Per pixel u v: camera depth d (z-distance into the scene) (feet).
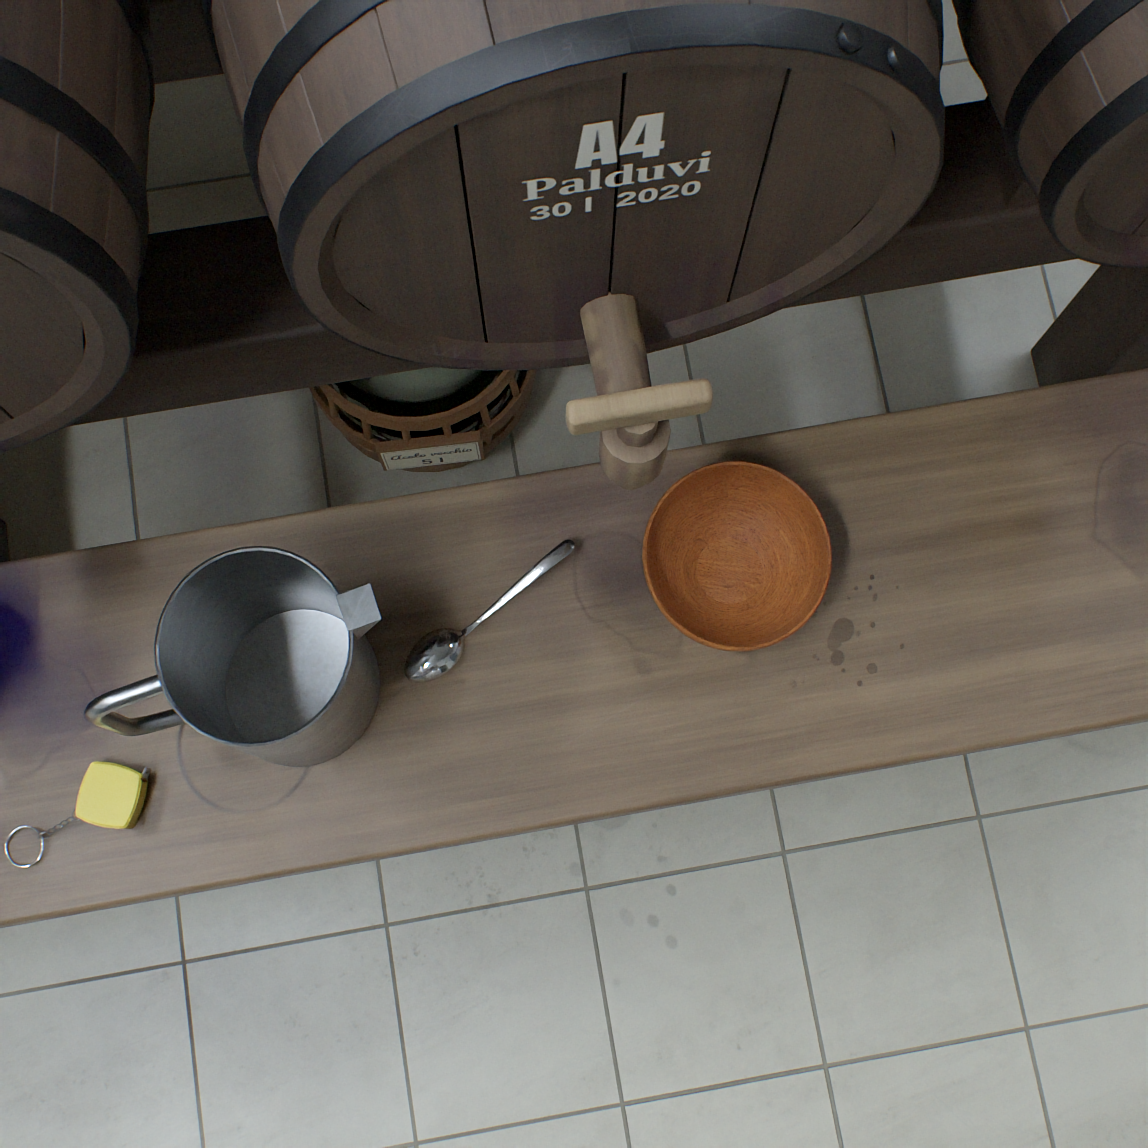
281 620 3.152
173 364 2.923
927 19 2.068
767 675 3.144
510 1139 4.116
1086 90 2.254
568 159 2.048
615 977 4.212
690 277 2.513
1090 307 4.121
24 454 4.543
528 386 4.280
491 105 1.836
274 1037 4.173
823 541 3.043
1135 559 3.203
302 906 4.252
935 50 2.111
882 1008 4.197
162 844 3.062
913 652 3.156
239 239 2.932
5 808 3.076
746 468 3.074
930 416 3.272
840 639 3.162
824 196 2.303
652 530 3.057
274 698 3.116
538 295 2.474
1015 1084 4.154
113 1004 4.191
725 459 3.248
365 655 2.861
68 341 2.315
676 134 2.034
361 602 2.669
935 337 4.640
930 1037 4.180
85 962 4.216
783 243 2.446
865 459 3.250
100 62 2.137
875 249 2.479
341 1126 4.122
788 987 4.208
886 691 3.138
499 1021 4.185
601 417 2.308
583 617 3.170
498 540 3.206
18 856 3.055
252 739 3.097
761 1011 4.194
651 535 3.059
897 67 1.933
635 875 4.275
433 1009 4.191
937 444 3.258
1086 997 4.206
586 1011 4.192
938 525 3.217
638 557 3.199
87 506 4.508
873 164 2.228
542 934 4.237
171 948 4.225
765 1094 4.145
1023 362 4.623
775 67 1.913
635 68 1.813
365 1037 4.174
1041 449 3.256
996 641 3.162
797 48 1.835
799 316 4.653
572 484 3.234
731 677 3.143
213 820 3.073
